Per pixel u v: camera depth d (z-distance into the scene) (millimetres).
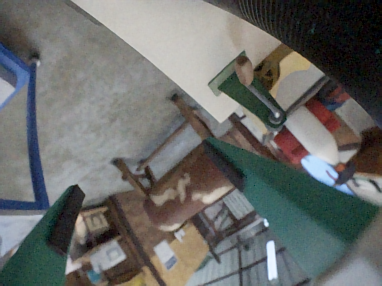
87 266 2364
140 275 2292
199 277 5015
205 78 244
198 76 230
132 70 1069
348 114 663
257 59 282
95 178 1940
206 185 1480
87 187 1988
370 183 455
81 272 3623
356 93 57
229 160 54
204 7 137
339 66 56
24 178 1111
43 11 463
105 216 2775
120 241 2569
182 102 1561
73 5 135
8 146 809
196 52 187
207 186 1480
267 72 293
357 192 1133
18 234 254
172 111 1817
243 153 51
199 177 1503
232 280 3957
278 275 3082
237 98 260
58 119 973
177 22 138
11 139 796
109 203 2736
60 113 950
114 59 913
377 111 51
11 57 407
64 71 760
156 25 129
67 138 1159
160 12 120
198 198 1527
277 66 295
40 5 435
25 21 441
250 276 3636
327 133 404
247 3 73
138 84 1210
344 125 786
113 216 2642
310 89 415
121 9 100
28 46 529
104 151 1626
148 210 1736
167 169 3483
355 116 619
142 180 3100
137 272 2325
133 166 2355
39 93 745
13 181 1036
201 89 263
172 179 1636
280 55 278
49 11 480
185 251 3040
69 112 996
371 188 466
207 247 3663
